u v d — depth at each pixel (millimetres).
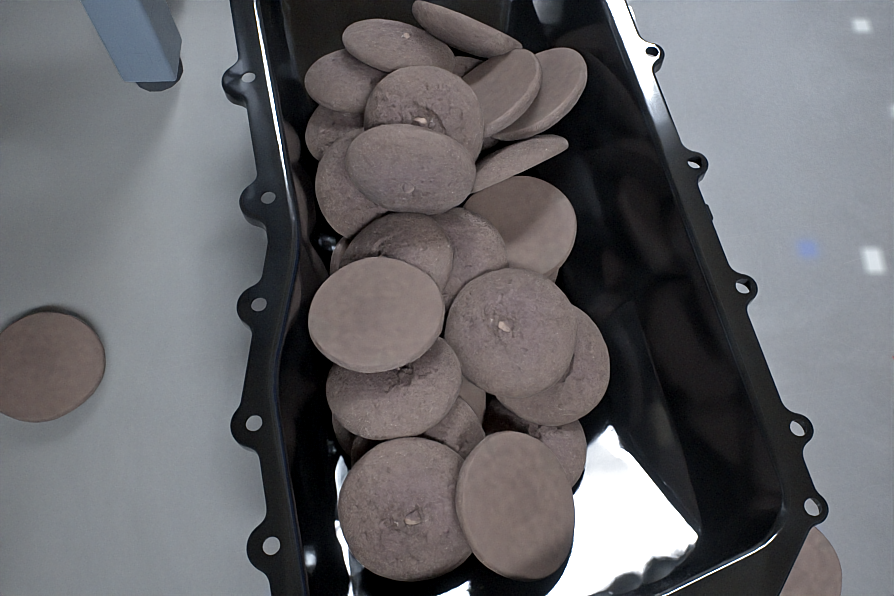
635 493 490
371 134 491
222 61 688
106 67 686
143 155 654
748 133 659
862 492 553
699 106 669
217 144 658
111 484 558
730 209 634
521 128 540
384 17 620
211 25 702
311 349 505
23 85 680
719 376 456
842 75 679
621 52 520
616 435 513
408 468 448
